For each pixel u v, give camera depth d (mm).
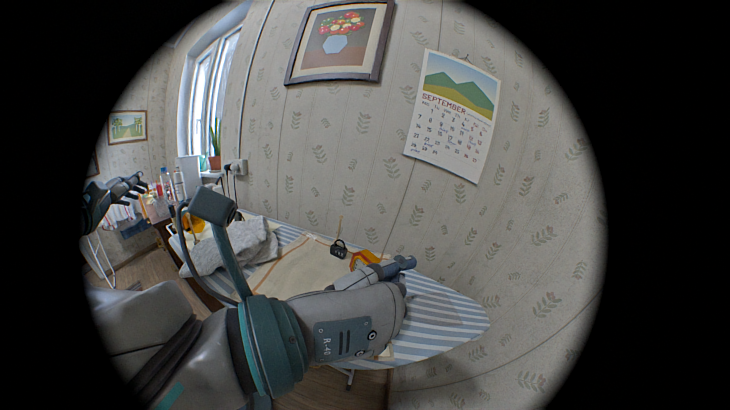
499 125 187
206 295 603
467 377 195
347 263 355
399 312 90
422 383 347
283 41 189
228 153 503
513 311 172
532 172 157
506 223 271
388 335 85
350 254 394
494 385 105
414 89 238
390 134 333
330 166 431
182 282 756
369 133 348
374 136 349
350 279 98
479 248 389
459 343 173
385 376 613
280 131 404
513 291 195
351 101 307
